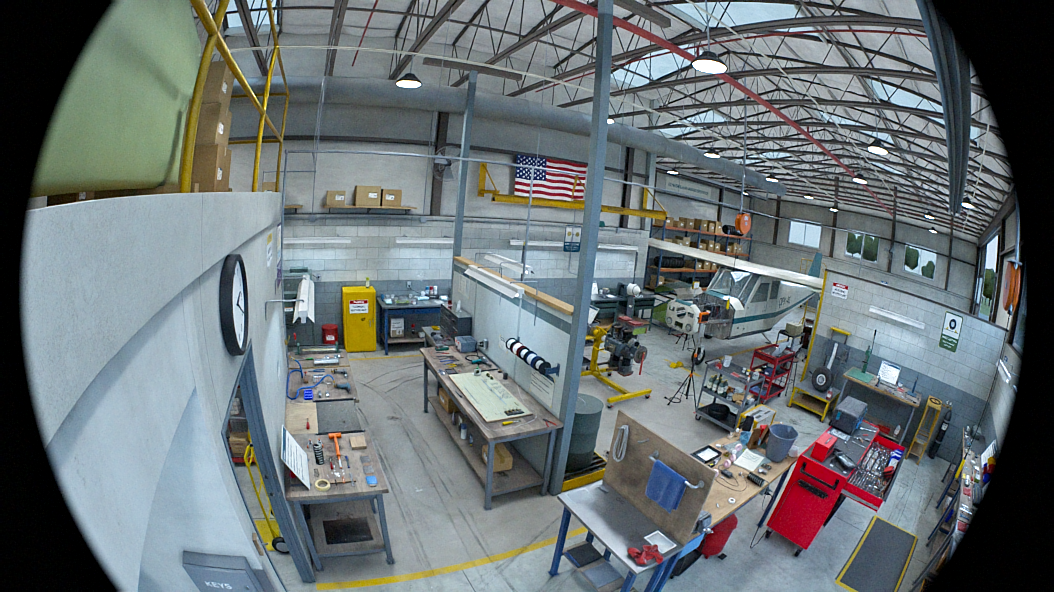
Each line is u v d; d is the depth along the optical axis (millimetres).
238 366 1464
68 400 197
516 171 8211
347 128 6590
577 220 9358
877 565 1953
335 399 3570
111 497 252
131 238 439
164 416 571
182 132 1645
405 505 3462
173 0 910
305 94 5027
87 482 198
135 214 447
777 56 5535
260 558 1036
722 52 6633
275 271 3223
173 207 653
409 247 7559
